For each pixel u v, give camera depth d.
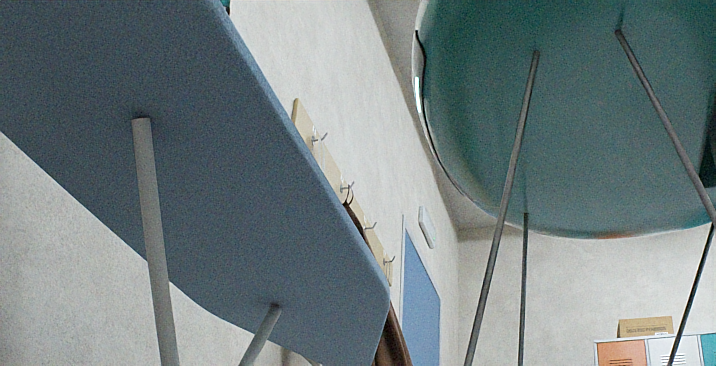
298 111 2.227
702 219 0.839
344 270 1.062
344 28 2.873
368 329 1.265
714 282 4.430
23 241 1.052
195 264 1.086
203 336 1.562
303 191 0.878
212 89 0.720
